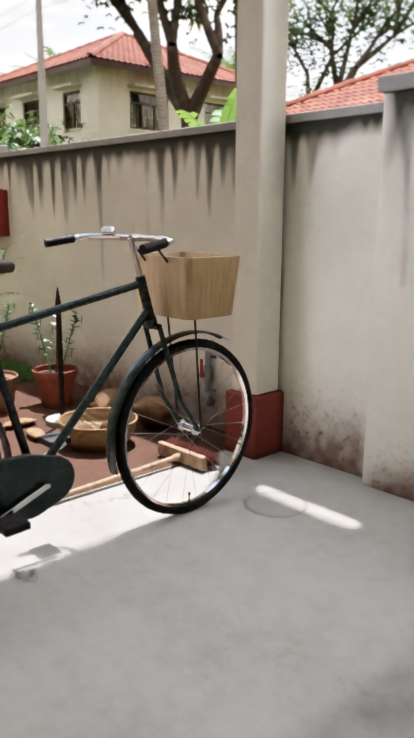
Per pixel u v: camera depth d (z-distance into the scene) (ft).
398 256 8.743
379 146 8.977
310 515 8.655
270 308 10.360
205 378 11.862
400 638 6.145
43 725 5.079
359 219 9.356
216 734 4.999
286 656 5.887
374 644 6.057
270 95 9.640
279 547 7.817
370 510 8.810
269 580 7.110
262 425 10.574
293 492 9.370
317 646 6.025
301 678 5.608
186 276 7.478
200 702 5.326
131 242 7.469
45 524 8.367
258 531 8.210
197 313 7.666
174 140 11.847
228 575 7.205
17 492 6.824
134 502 9.019
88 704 5.298
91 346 14.684
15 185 16.088
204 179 11.447
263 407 10.521
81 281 14.610
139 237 7.502
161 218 12.397
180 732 5.017
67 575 7.189
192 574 7.221
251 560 7.520
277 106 9.767
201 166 11.455
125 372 13.900
